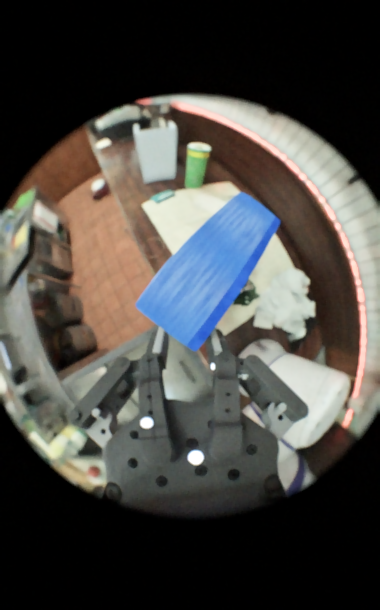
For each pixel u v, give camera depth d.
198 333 0.093
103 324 1.278
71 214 1.189
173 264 0.092
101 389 0.050
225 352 0.083
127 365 0.070
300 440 0.076
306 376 0.142
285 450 0.081
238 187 0.375
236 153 0.257
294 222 0.310
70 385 0.459
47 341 0.754
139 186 0.328
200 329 0.093
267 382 0.058
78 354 0.879
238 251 0.095
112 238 1.303
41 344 0.424
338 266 0.227
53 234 0.855
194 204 0.348
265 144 0.153
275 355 0.264
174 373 0.559
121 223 1.317
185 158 0.354
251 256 0.096
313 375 0.132
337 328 0.304
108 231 1.296
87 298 1.255
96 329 1.263
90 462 0.237
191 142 0.330
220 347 0.089
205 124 0.190
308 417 0.086
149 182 0.333
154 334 0.107
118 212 1.310
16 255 0.357
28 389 0.272
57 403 0.369
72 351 0.893
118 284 1.311
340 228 0.161
